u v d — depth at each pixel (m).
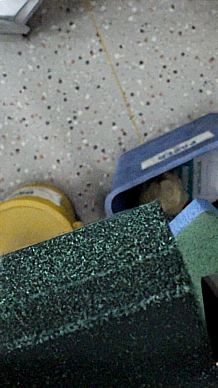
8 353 0.091
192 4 0.998
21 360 0.091
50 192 1.064
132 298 0.091
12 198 0.999
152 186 0.955
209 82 1.053
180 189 0.944
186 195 0.960
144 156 0.959
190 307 0.089
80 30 1.021
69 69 1.049
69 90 1.064
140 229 0.119
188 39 1.023
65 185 1.135
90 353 0.091
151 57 1.038
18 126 1.091
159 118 1.081
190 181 1.006
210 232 0.269
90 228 0.131
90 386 0.094
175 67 1.044
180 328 0.090
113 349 0.091
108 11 1.007
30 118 1.085
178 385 0.095
